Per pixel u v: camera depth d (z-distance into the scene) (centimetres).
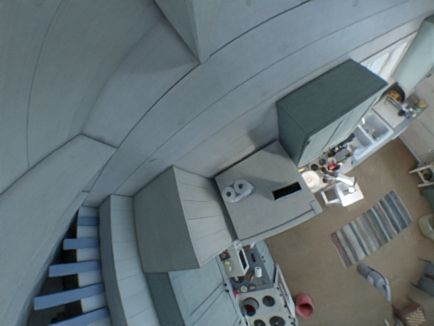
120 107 42.2
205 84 48.4
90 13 9.4
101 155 47.5
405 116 82.1
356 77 46.1
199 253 65.5
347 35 35.8
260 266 140.8
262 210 98.4
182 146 77.7
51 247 38.7
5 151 9.9
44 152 23.9
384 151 144.9
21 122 11.3
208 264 104.6
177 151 80.0
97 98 34.7
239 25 31.2
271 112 78.0
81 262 62.5
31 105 11.8
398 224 104.7
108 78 31.1
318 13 27.6
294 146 84.9
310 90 60.2
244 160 119.3
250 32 33.7
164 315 59.2
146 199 96.2
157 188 92.2
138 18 18.4
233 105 63.6
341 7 23.9
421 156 92.8
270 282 127.2
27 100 10.3
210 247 76.5
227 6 25.2
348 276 126.8
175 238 71.0
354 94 45.9
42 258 31.8
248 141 99.9
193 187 100.4
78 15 8.2
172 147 75.0
